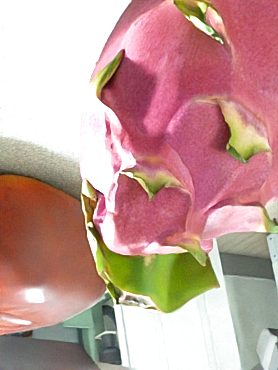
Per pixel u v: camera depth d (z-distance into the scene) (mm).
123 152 217
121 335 2457
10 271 359
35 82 314
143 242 218
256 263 3138
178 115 213
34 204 364
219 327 2608
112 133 218
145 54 221
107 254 226
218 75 214
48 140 352
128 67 223
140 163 213
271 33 220
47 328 2743
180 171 216
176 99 214
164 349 2466
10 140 348
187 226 219
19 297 369
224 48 215
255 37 219
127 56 224
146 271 225
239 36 218
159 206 217
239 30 219
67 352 115
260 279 3125
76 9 280
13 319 393
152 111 216
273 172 227
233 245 3019
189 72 215
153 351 2431
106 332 2603
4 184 362
